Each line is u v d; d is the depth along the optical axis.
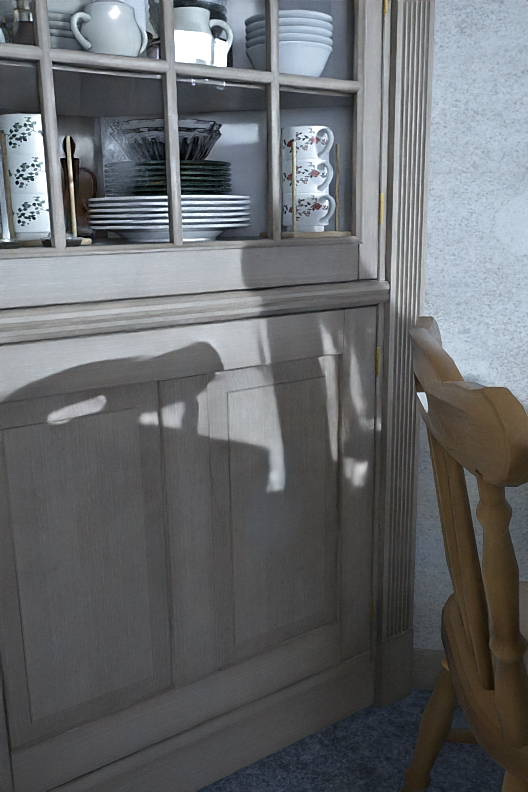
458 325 1.362
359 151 1.202
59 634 1.069
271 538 1.256
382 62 1.195
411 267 1.299
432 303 1.361
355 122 1.195
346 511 1.339
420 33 1.208
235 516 1.205
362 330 1.278
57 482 1.023
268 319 1.164
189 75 1.020
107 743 1.147
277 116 1.105
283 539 1.272
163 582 1.161
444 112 1.281
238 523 1.211
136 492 1.095
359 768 1.319
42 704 1.075
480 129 1.276
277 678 1.323
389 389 1.323
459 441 0.569
